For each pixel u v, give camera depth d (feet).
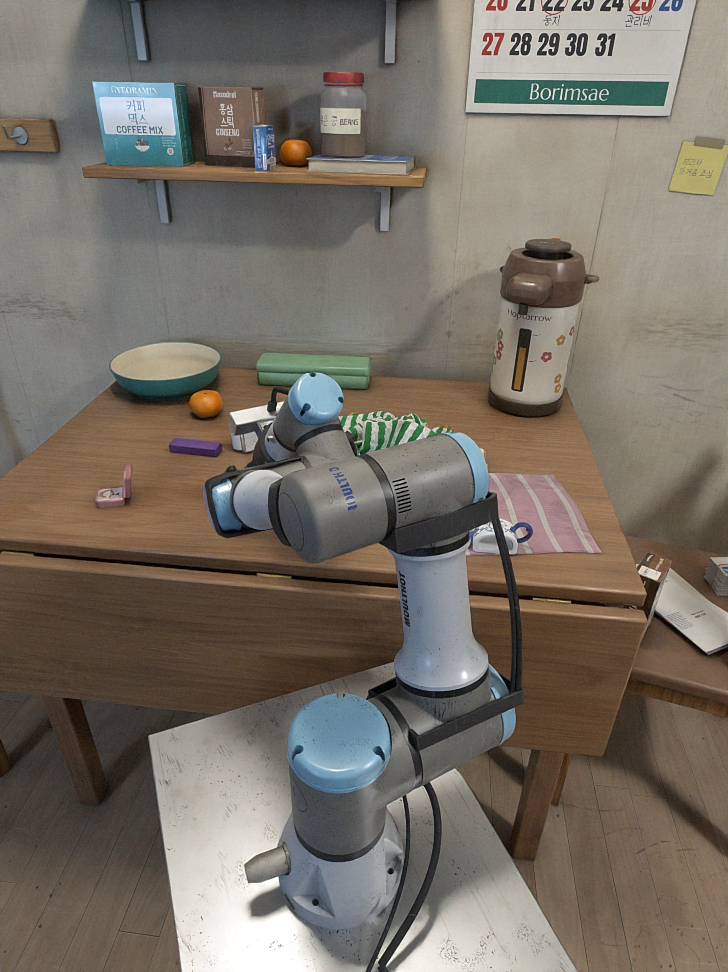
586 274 4.222
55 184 4.498
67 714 3.928
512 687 1.985
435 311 4.639
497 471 3.637
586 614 2.762
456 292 4.552
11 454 5.748
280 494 1.692
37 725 4.976
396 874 2.075
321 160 3.795
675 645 3.809
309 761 1.744
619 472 5.125
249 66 3.993
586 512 3.292
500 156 4.083
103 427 4.043
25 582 3.053
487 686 1.978
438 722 1.922
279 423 2.576
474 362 4.800
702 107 3.825
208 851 2.201
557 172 4.091
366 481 1.656
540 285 3.648
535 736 3.183
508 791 4.557
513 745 3.237
